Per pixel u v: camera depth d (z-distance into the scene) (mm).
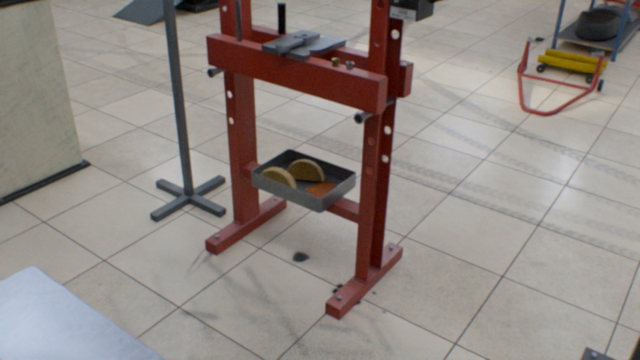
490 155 2912
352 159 2840
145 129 3074
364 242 1892
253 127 2110
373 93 1568
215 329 1834
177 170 2703
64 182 2585
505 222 2396
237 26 1786
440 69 4007
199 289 1994
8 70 2264
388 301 1967
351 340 1808
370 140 1746
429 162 2831
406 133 3107
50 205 2420
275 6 5421
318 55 1710
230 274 2068
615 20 4392
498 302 1973
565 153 2953
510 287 2041
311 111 3327
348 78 1597
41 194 2493
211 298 1957
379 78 1560
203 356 1734
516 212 2463
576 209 2494
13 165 2411
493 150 2964
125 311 1889
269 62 1747
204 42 4411
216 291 1988
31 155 2467
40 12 2297
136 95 3477
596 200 2562
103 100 3402
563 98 3609
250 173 2124
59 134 2549
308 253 2185
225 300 1950
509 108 3443
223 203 2469
